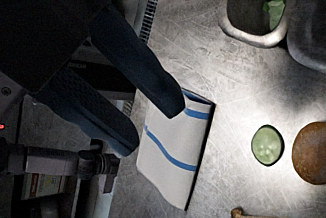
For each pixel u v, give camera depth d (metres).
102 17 0.121
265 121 0.340
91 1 0.104
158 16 0.471
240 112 0.364
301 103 0.309
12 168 0.817
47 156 0.875
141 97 0.498
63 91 0.140
